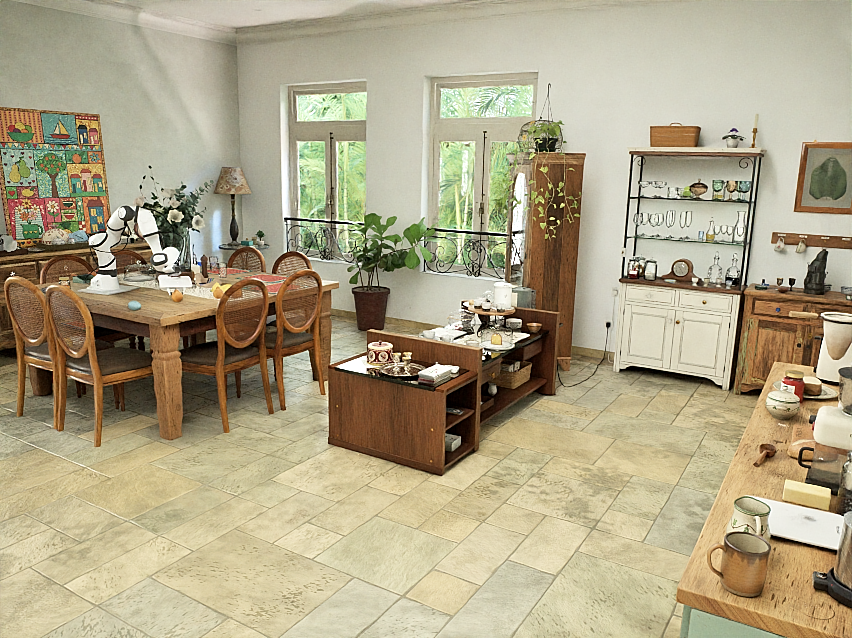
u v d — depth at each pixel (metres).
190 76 7.389
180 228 4.745
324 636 2.472
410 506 3.444
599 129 5.897
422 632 2.507
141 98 6.922
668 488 3.696
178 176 7.435
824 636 1.168
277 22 7.220
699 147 5.141
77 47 6.283
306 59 7.389
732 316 5.264
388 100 6.945
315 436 4.305
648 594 2.760
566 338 5.764
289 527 3.216
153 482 3.631
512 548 3.081
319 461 3.942
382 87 6.954
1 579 2.751
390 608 2.640
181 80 7.299
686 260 5.531
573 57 5.902
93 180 6.517
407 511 3.393
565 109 6.020
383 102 6.980
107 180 6.726
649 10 5.516
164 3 6.422
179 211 4.844
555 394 5.213
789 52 5.062
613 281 6.071
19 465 3.787
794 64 5.059
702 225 5.601
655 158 5.699
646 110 5.668
